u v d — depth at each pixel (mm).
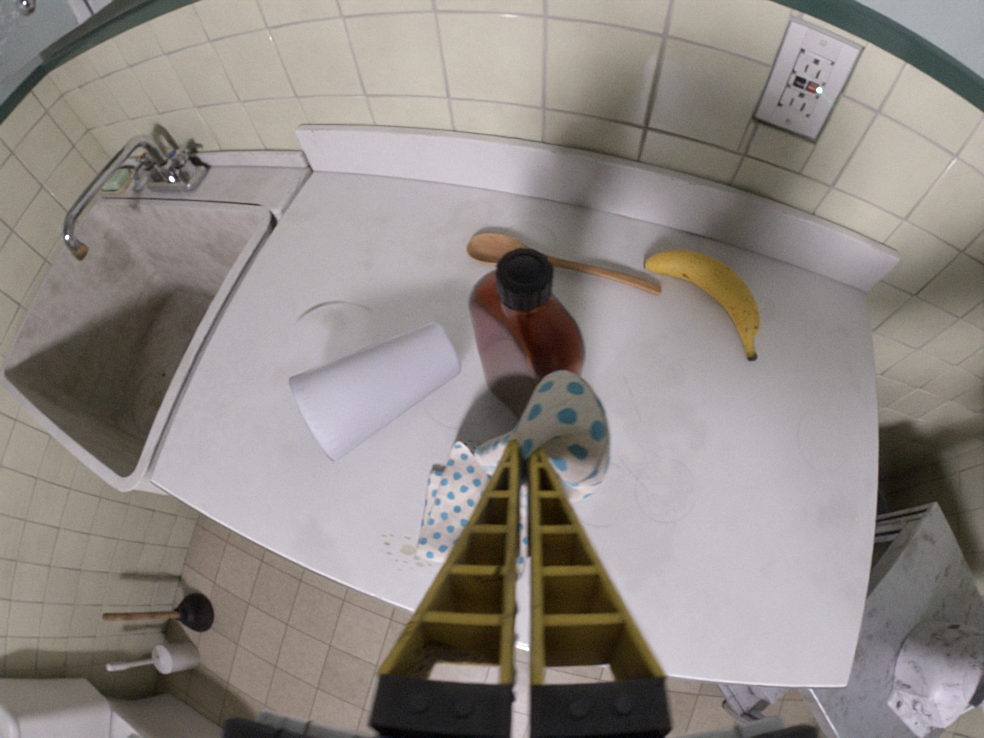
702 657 324
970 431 648
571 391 167
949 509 737
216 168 618
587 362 442
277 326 478
